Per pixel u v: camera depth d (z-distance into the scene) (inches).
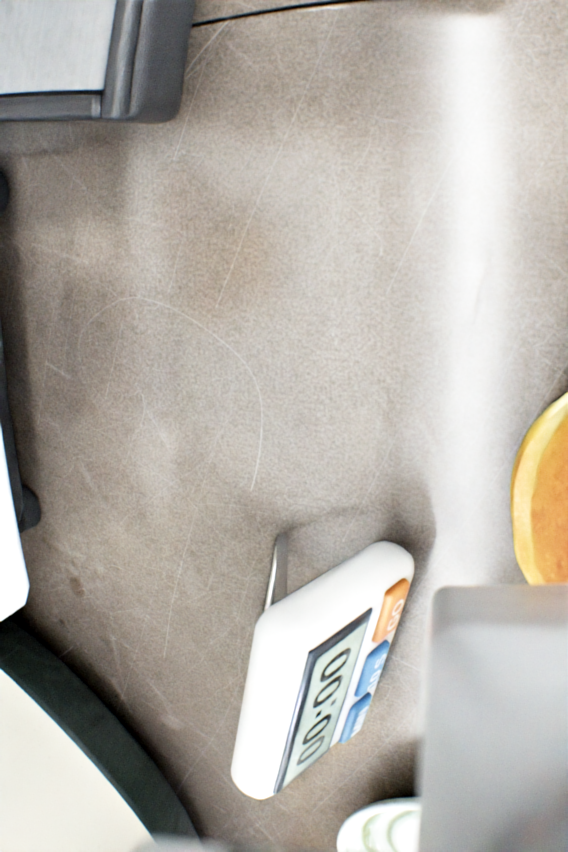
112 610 12.40
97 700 12.55
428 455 8.61
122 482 11.13
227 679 11.62
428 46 6.90
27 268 10.62
